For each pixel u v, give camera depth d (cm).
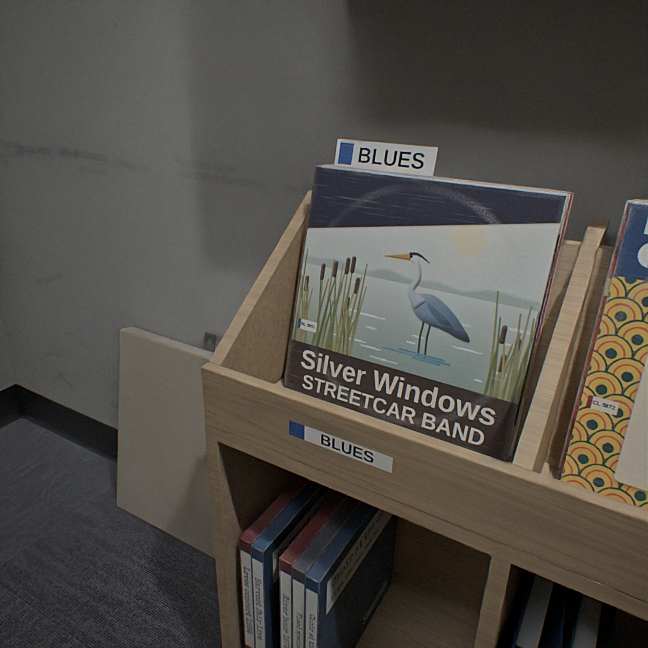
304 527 88.5
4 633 106.0
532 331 63.3
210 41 91.6
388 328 71.8
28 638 105.1
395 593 105.2
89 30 104.0
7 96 122.5
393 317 71.3
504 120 73.3
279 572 78.4
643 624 85.8
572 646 64.7
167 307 120.1
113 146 111.4
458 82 74.5
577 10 65.2
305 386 78.9
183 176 104.8
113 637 105.6
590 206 71.7
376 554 93.9
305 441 64.4
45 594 113.8
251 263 103.8
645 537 47.5
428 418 70.5
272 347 79.3
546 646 79.0
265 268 76.0
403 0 74.4
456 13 71.7
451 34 72.9
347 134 85.1
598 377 60.5
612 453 60.7
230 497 78.7
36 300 145.2
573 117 69.2
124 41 100.7
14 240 140.7
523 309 63.5
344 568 81.2
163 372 119.3
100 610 110.7
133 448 128.6
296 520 85.3
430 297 68.7
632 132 66.6
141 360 122.1
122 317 129.3
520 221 62.7
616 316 59.1
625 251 58.0
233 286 108.2
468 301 66.5
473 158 76.9
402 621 99.9
